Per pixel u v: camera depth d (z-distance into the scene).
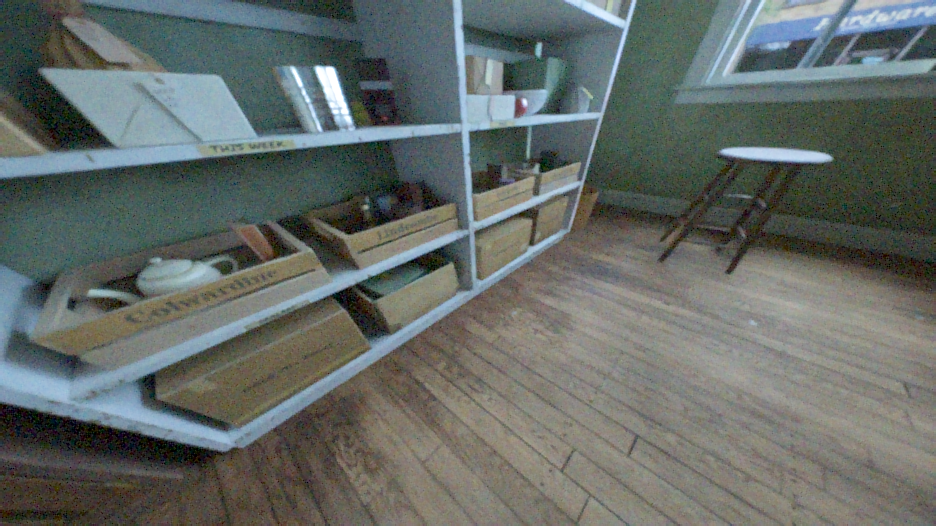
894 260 1.313
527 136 1.337
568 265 1.348
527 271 1.309
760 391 0.740
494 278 1.139
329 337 0.655
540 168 1.299
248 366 0.541
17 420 0.385
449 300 0.998
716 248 1.465
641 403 0.719
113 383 0.384
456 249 0.944
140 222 0.541
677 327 0.958
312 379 0.687
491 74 0.649
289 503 0.553
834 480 0.564
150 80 0.287
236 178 0.614
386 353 0.884
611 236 1.631
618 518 0.520
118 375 0.390
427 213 0.692
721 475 0.576
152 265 0.466
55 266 0.493
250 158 0.615
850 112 1.202
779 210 1.544
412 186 0.737
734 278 1.213
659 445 0.630
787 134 1.356
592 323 0.986
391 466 0.606
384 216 0.781
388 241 0.702
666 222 1.800
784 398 0.721
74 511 0.434
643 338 0.917
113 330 0.373
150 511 0.547
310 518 0.532
